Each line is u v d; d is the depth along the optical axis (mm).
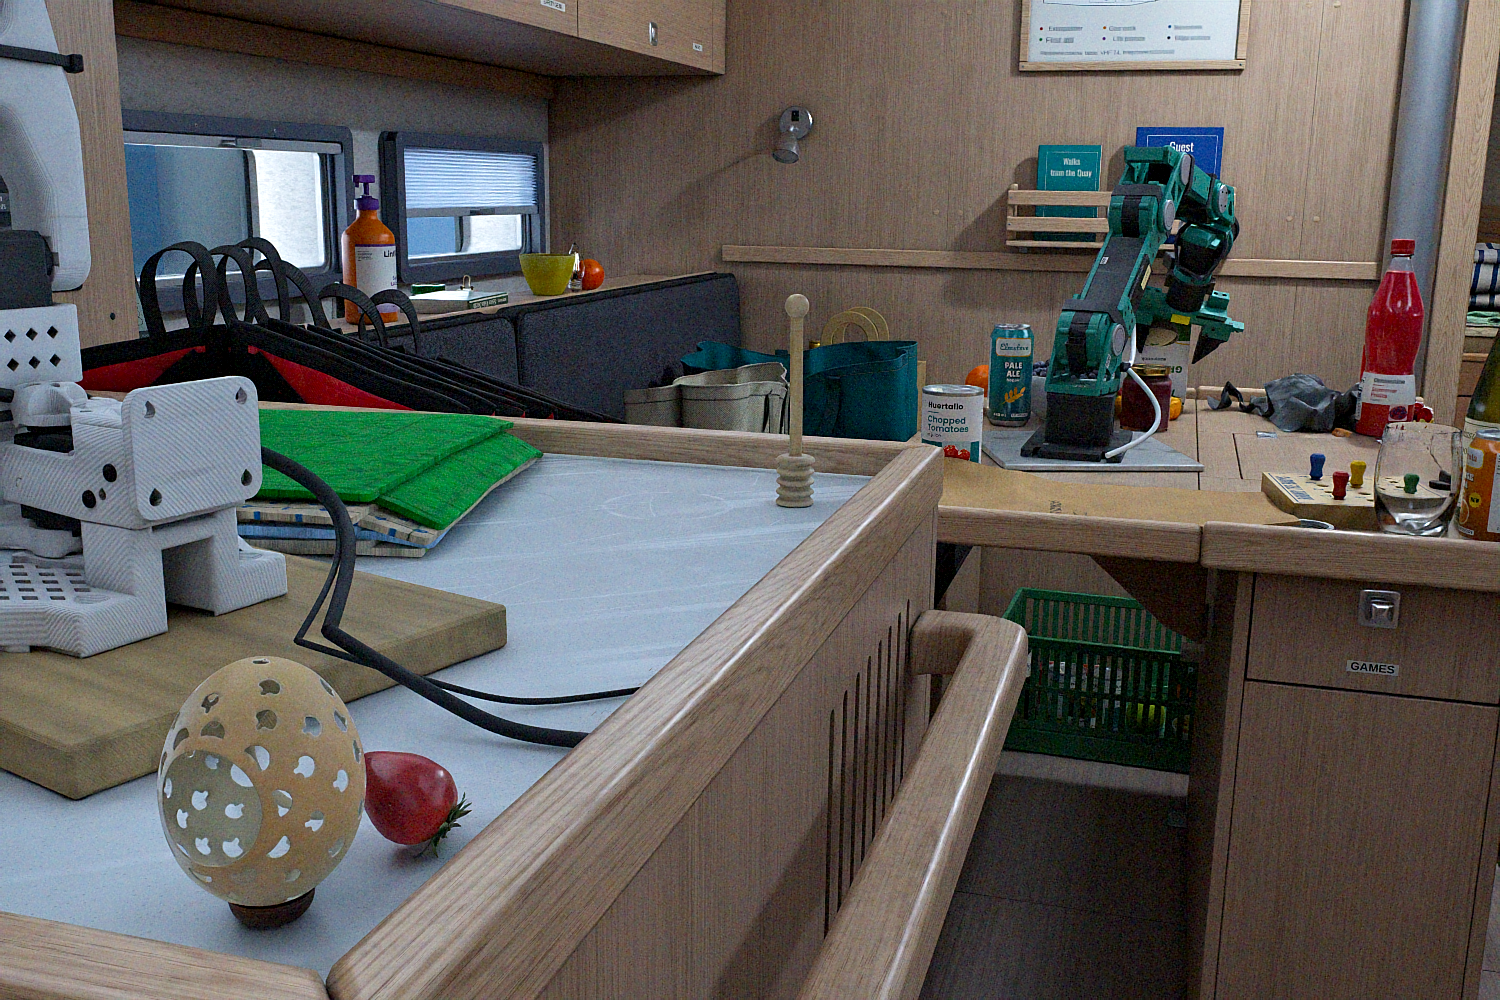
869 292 3068
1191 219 2260
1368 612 1448
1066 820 2472
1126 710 2967
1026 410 2140
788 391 2219
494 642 509
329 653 432
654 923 395
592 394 2342
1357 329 2807
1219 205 2151
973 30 2897
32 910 326
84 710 405
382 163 2543
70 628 445
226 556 492
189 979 262
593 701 463
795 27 2998
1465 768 1468
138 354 993
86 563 469
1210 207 2148
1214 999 1598
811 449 829
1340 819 1515
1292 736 1512
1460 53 2659
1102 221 2838
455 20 2103
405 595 522
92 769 384
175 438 456
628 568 624
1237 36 2757
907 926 455
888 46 2951
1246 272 2836
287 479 656
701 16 2884
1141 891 2224
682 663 440
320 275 2338
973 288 3004
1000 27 2881
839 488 796
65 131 507
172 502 458
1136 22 2803
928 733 618
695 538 679
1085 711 2718
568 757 367
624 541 671
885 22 2943
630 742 377
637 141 3146
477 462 750
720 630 473
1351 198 2762
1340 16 2703
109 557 463
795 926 562
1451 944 1509
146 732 396
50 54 497
